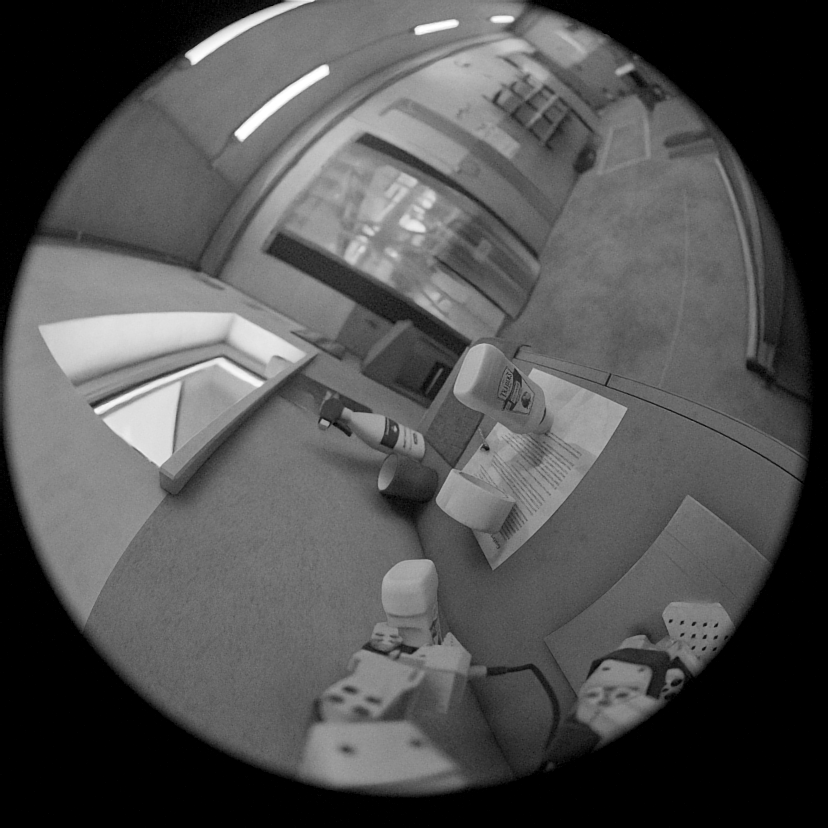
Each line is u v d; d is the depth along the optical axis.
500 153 1.773
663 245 0.784
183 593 0.092
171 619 0.061
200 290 0.996
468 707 0.088
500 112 1.524
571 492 0.201
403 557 0.320
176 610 0.072
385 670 0.054
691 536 0.062
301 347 1.239
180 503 0.171
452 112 1.489
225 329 1.020
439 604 0.251
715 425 0.083
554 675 0.077
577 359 1.342
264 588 0.160
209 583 0.122
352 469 0.488
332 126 1.367
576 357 1.355
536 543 0.203
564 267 1.791
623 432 0.176
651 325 0.862
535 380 0.331
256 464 0.324
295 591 0.178
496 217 2.029
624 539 0.123
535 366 0.344
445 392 0.581
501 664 0.124
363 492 0.433
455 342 2.352
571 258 1.731
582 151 1.753
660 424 0.139
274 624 0.128
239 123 0.701
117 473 0.120
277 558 0.205
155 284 0.606
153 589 0.070
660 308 0.812
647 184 0.846
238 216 1.513
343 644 0.143
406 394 1.643
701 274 0.515
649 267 0.908
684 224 0.572
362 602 0.208
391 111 1.400
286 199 1.587
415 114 1.457
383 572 0.272
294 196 1.596
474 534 0.285
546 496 0.226
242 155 1.049
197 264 1.382
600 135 1.533
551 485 0.228
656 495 0.116
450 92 1.343
